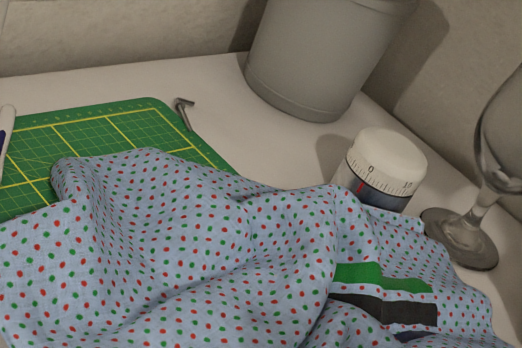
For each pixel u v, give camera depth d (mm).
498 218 761
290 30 713
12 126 553
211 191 542
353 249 561
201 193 540
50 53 665
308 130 746
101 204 507
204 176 610
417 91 857
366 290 542
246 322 463
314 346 462
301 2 698
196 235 520
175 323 450
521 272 700
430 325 575
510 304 652
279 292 489
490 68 800
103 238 481
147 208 547
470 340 572
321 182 684
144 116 649
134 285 487
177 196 543
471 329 595
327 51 710
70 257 451
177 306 460
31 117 588
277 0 721
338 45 706
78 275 450
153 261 513
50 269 444
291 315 476
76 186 479
